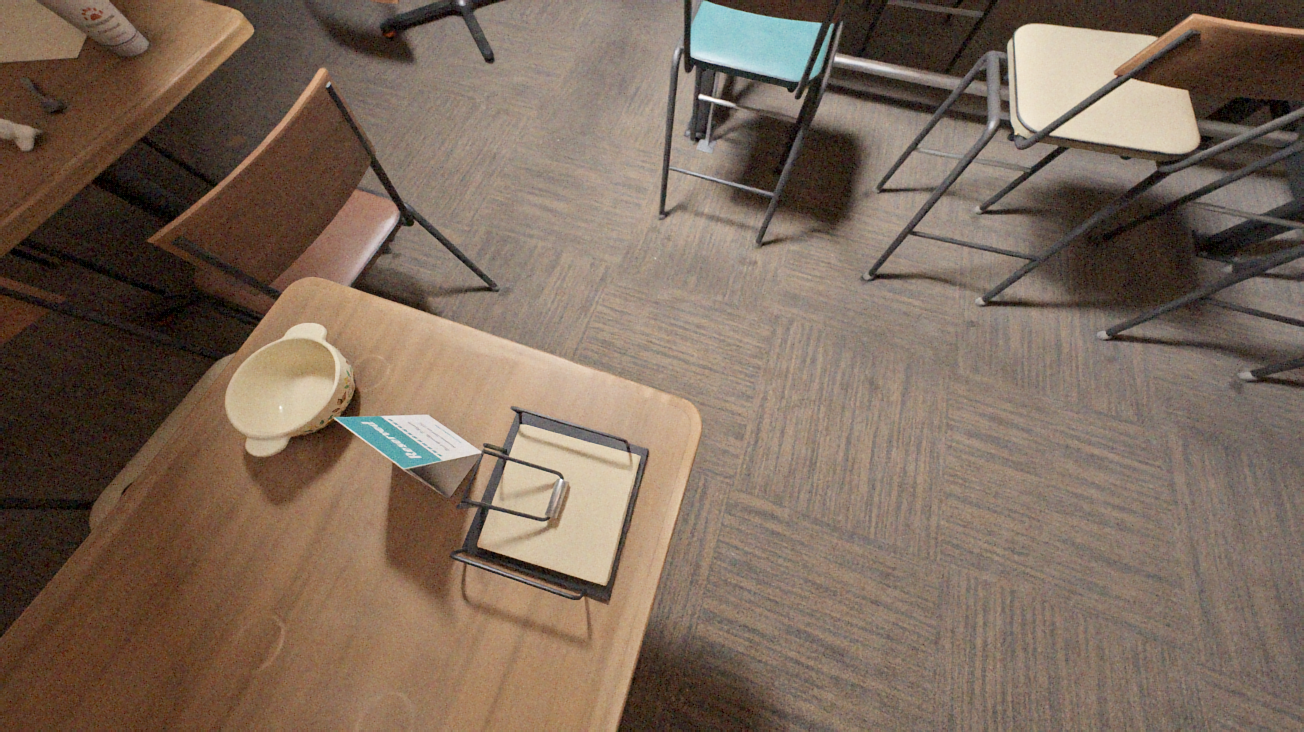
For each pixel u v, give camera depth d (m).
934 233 1.559
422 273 1.526
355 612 0.489
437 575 0.501
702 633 1.096
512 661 0.468
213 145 1.775
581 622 0.481
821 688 1.050
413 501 0.533
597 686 0.458
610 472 0.526
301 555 0.512
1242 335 1.389
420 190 1.673
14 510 1.247
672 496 0.531
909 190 1.637
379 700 0.458
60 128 0.785
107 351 1.428
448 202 1.648
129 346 1.434
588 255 1.545
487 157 1.734
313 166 0.708
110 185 1.042
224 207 0.604
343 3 2.131
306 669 0.470
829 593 1.126
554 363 0.601
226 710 0.459
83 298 1.506
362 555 0.511
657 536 0.513
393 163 1.728
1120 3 2.031
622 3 2.110
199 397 0.881
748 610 1.114
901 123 1.772
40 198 0.732
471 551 0.505
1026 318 1.422
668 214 1.611
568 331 1.430
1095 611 1.106
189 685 0.468
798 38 1.010
